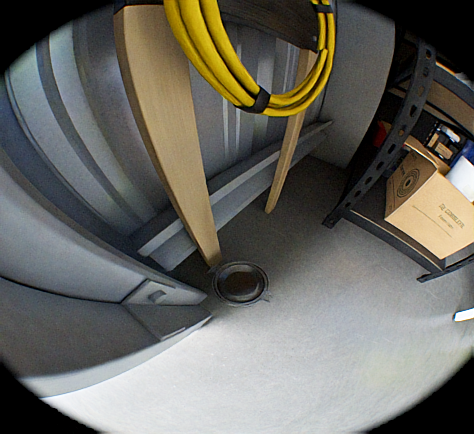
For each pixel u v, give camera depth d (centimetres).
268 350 27.5
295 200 56.4
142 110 7.0
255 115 31.6
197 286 38.1
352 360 22.1
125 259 8.6
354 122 49.3
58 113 6.6
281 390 19.0
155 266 34.2
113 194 17.6
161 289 12.8
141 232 23.0
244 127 28.4
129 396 14.0
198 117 19.3
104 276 7.0
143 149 16.8
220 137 25.6
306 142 52.9
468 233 15.3
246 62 15.8
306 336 29.1
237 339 29.6
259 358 26.1
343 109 47.5
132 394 14.9
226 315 33.5
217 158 29.0
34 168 7.4
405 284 33.9
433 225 24.9
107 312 6.8
